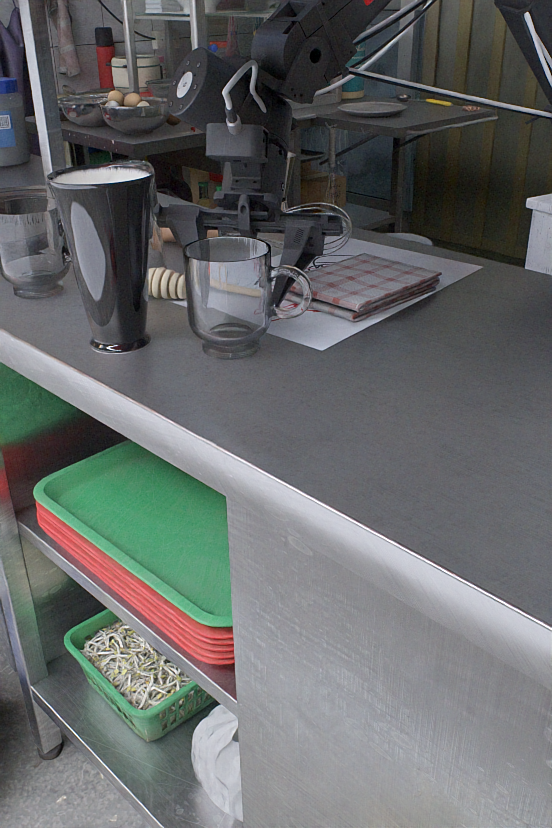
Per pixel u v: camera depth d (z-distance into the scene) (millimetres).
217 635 759
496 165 3252
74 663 1165
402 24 3308
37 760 1209
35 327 763
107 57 3286
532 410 604
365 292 777
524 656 422
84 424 1066
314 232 705
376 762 568
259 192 713
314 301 786
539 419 592
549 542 464
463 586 436
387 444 563
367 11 733
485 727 472
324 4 705
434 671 488
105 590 898
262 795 717
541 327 746
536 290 834
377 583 488
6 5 3036
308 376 661
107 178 698
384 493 510
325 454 552
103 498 970
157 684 1050
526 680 435
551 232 1003
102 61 3293
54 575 1117
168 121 2291
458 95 850
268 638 615
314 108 2585
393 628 502
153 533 907
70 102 2377
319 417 599
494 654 437
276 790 694
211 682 780
